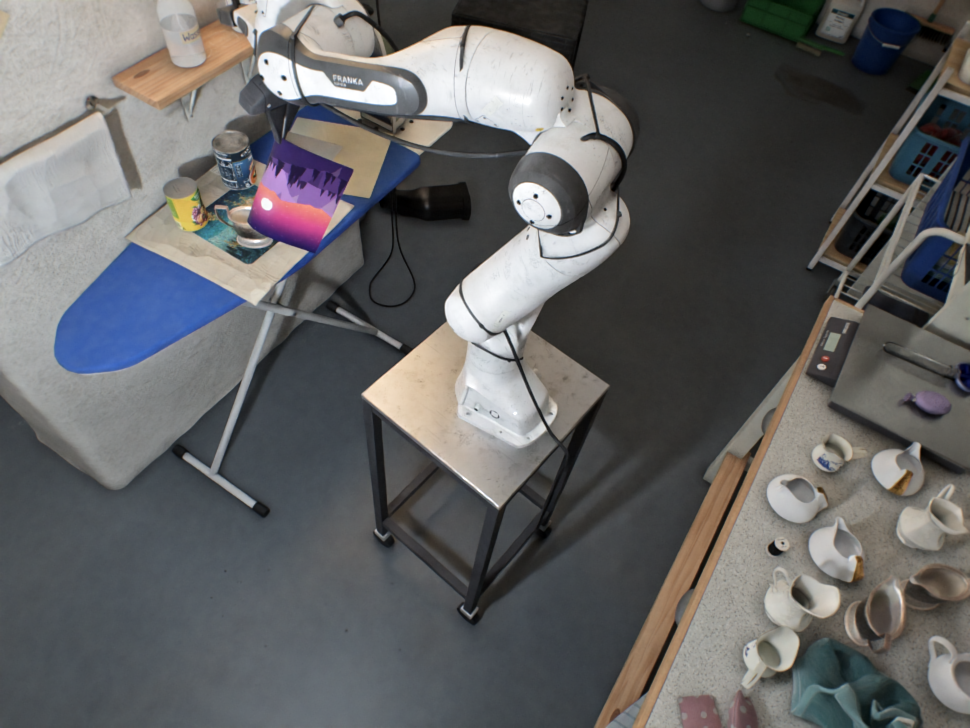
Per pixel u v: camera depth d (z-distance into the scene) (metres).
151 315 1.465
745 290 2.861
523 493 2.043
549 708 1.885
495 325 1.083
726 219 3.109
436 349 1.481
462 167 3.174
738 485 2.330
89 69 1.370
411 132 1.940
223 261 1.567
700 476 2.338
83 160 1.383
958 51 2.351
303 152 1.207
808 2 4.134
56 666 1.850
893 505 1.341
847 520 1.314
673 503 2.272
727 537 1.275
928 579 1.232
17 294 1.490
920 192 2.338
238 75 1.713
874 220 2.980
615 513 2.235
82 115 1.407
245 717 1.815
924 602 1.199
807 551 1.271
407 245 2.859
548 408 1.405
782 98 3.713
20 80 1.267
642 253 2.940
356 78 0.838
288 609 1.982
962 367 1.485
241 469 2.221
